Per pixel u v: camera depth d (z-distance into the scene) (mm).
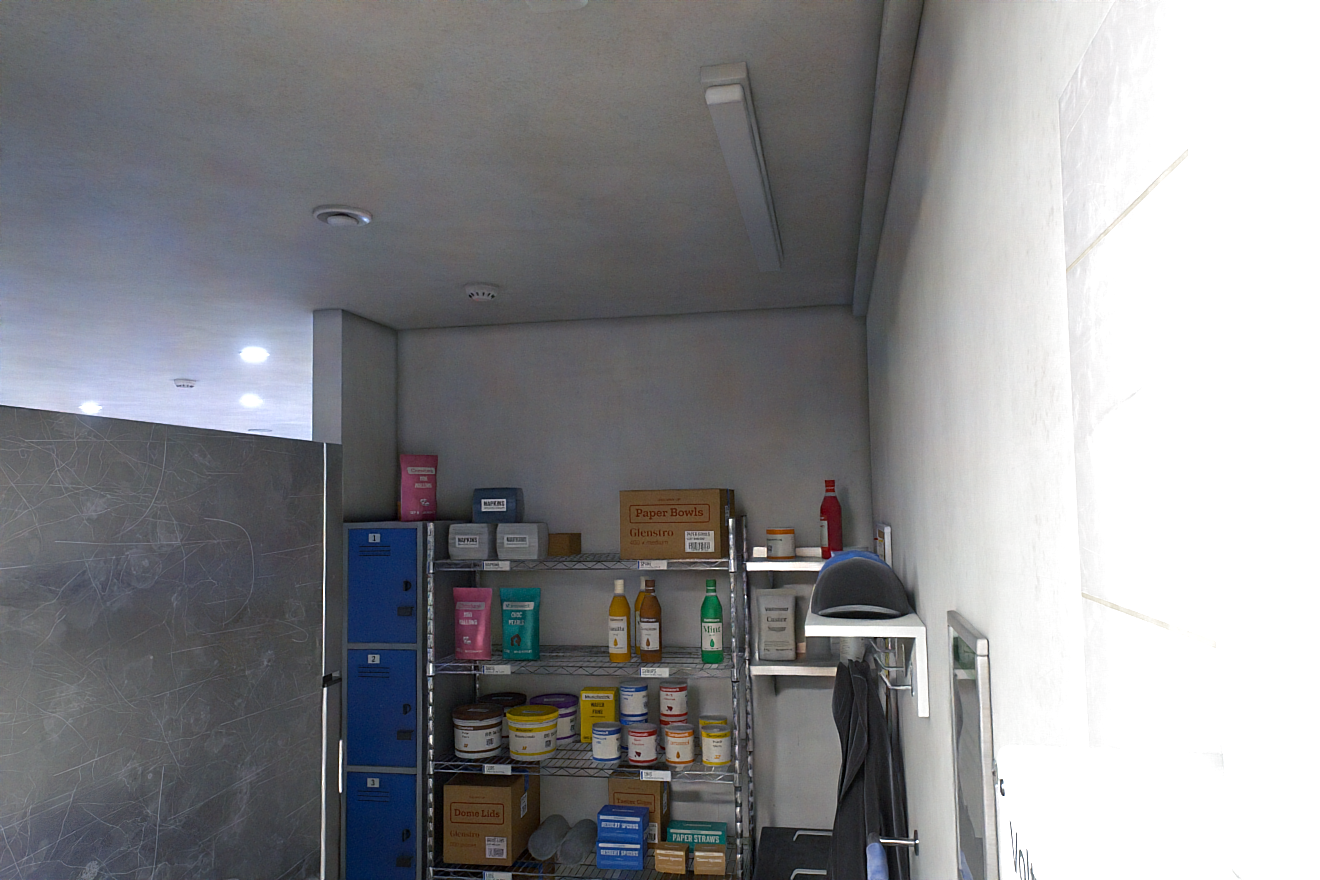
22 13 1364
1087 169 514
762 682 3435
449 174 2037
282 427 8156
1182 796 300
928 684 1500
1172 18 386
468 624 3259
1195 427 373
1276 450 202
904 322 1749
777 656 3229
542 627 3611
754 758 3423
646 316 3608
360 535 3282
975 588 966
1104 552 503
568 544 3384
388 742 3213
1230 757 231
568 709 3381
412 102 1674
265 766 1413
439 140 1848
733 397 3522
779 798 3397
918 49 1370
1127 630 468
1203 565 369
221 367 4709
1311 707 191
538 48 1485
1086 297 523
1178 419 391
